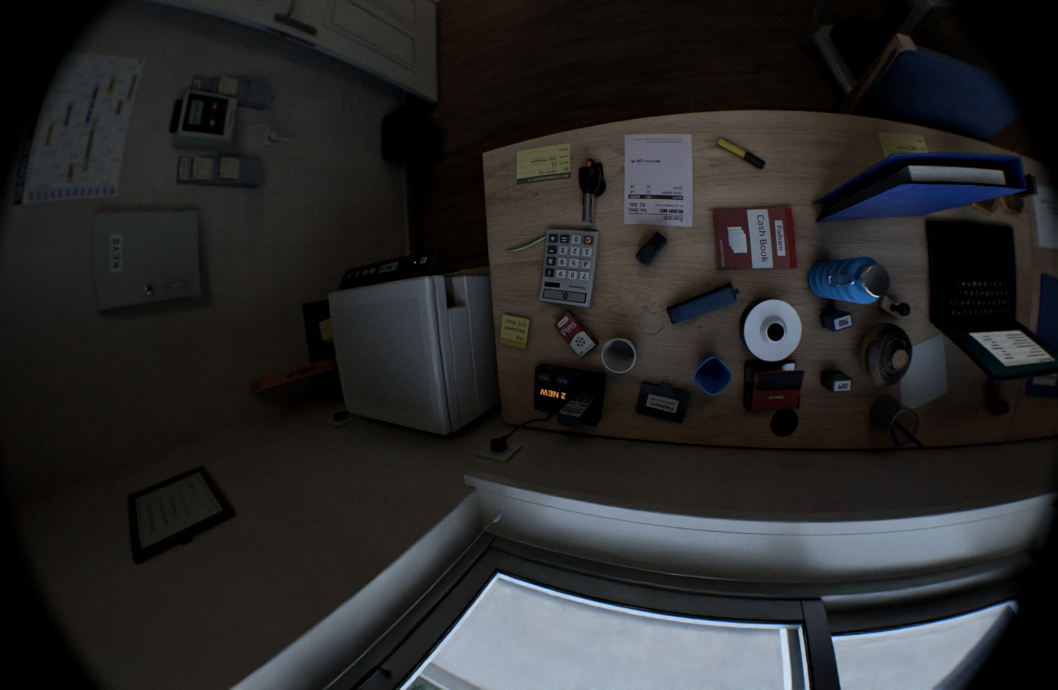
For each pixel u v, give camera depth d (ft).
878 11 1.229
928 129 0.908
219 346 2.963
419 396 2.513
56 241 0.988
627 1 3.367
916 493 1.059
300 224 3.870
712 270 1.988
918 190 0.679
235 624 0.792
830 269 1.353
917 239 1.203
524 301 2.660
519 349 2.770
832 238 1.548
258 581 1.078
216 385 2.923
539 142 2.311
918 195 0.741
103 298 1.514
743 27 2.779
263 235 3.382
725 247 1.883
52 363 1.068
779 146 1.569
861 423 1.630
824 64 2.406
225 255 2.939
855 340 1.589
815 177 1.506
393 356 2.561
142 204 1.854
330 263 4.416
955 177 0.513
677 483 1.897
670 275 2.125
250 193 3.100
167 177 2.051
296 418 3.397
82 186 1.124
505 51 4.462
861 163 1.304
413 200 5.852
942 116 0.774
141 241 1.825
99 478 1.408
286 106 3.224
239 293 3.172
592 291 2.348
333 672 0.922
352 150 4.458
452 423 2.563
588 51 3.911
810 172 1.514
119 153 1.416
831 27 1.874
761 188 1.708
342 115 4.126
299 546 1.394
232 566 1.119
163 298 2.144
